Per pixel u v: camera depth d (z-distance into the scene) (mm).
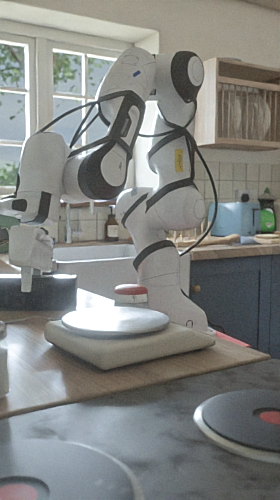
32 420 527
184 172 1290
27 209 995
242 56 2994
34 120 2656
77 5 2448
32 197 1000
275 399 563
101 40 2790
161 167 1285
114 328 697
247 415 521
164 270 1295
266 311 2451
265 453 451
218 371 676
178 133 1289
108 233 2543
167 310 1290
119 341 678
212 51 2880
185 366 689
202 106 2689
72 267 1853
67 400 578
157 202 1268
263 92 3047
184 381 639
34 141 1024
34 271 1065
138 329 692
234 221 2671
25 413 552
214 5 2859
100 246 2465
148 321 736
